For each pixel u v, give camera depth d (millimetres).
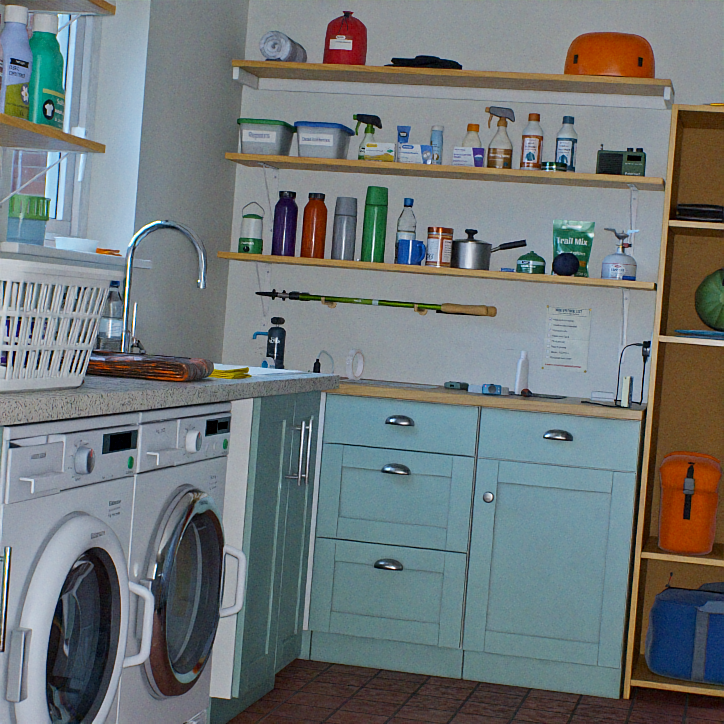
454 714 4613
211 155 5430
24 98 3654
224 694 4165
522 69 5478
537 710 4739
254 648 4284
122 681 3331
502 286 5500
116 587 3154
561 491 4940
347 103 5610
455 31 5526
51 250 4140
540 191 5469
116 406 3051
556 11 5451
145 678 3488
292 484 4473
